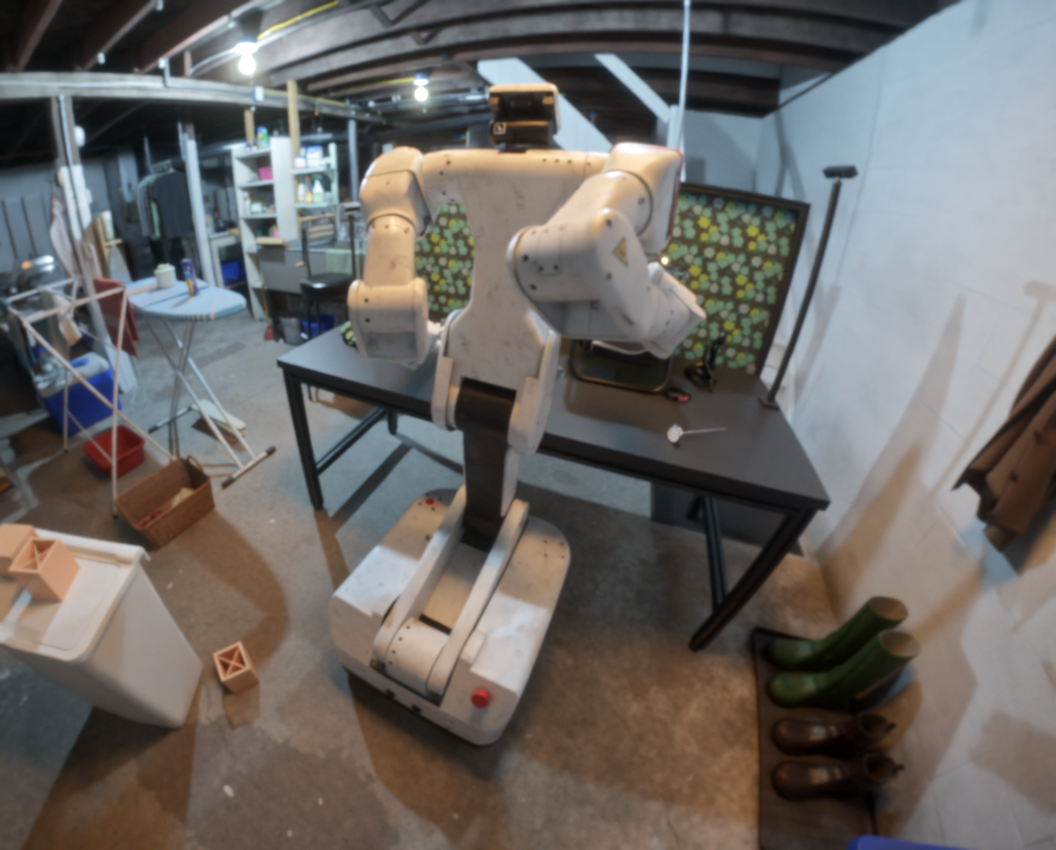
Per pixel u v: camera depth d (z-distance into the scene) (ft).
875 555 2.724
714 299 3.792
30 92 4.762
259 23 5.917
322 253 8.597
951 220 2.210
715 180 10.020
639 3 4.887
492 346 2.310
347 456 6.430
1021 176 1.304
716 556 3.459
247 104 9.375
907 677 1.706
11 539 2.020
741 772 1.994
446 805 2.187
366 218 2.155
